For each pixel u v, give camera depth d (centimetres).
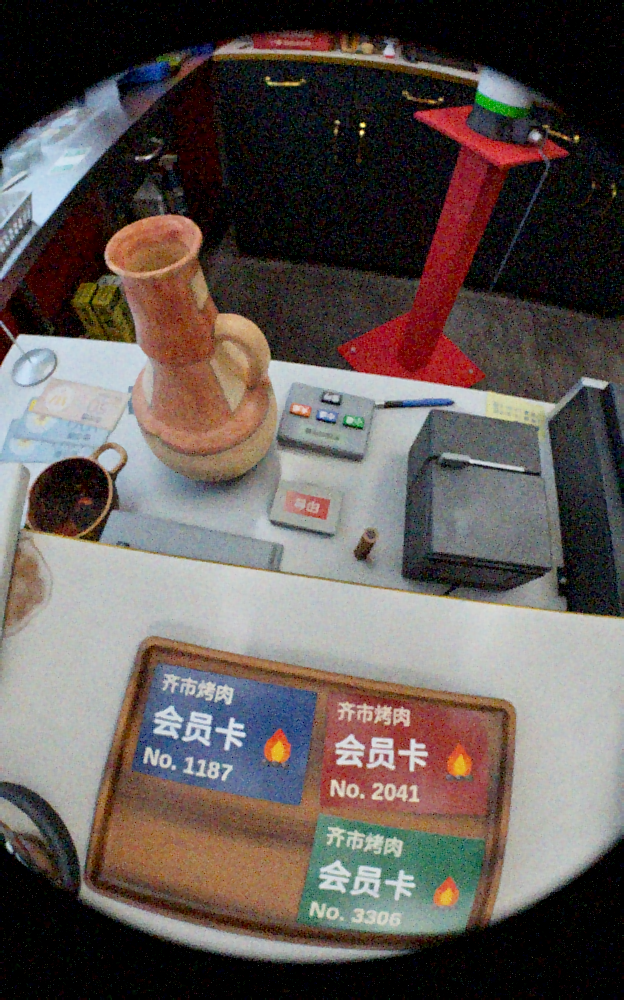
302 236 175.2
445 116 87.7
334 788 18.5
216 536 42.7
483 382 166.7
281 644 21.6
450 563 42.8
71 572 22.6
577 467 52.9
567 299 187.7
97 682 20.4
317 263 192.5
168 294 29.9
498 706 19.5
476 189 96.7
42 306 144.3
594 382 53.7
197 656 20.5
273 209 164.9
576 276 168.5
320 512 53.0
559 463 57.6
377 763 19.0
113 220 99.6
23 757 18.6
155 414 42.6
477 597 51.0
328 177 149.4
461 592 51.2
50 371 62.1
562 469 56.6
